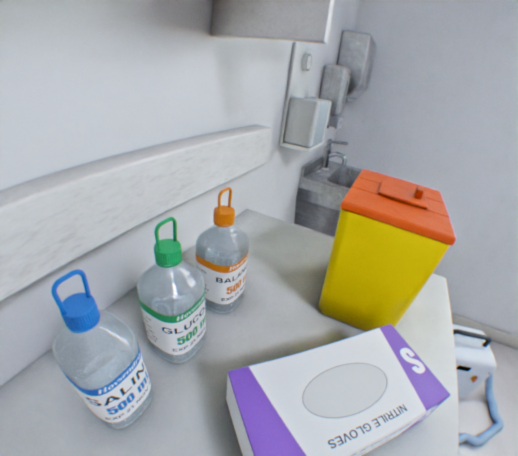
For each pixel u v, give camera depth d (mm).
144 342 360
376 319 399
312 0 316
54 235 246
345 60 1059
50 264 250
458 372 1012
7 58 181
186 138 442
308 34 340
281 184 965
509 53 934
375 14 1143
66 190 244
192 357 352
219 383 324
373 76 1284
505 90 1012
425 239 310
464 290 1500
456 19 985
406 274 342
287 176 995
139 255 442
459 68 1077
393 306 374
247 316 429
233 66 492
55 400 261
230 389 267
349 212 343
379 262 354
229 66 482
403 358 303
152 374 320
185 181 414
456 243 1423
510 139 1087
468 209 1322
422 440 271
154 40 319
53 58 220
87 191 267
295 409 242
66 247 263
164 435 258
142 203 348
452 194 1335
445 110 1190
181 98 407
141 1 276
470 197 1294
